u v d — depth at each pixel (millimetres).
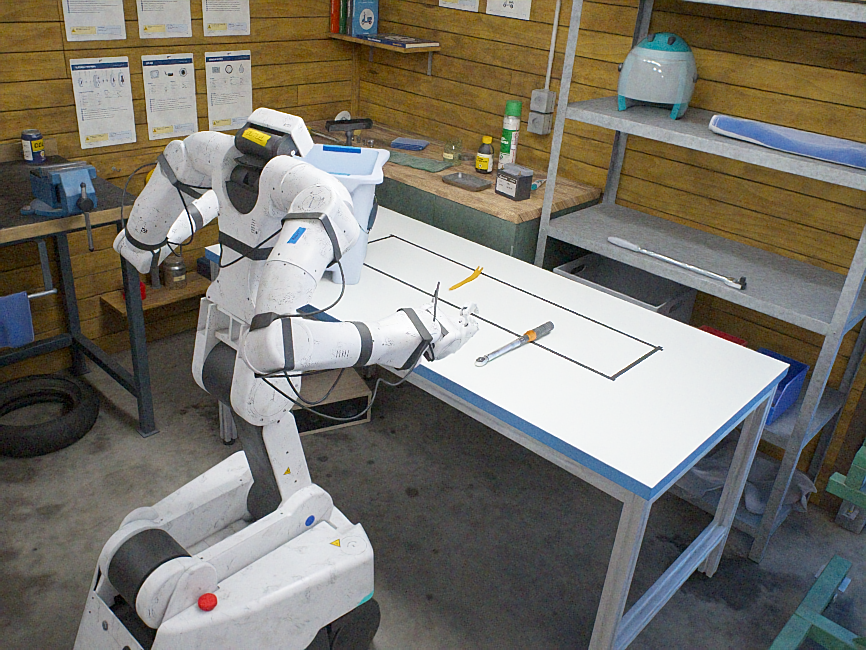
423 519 2487
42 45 2626
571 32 2341
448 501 2575
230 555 1711
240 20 3118
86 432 2718
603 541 2457
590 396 1799
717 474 2572
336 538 1848
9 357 2868
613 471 1563
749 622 2202
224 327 1660
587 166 2954
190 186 1616
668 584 2009
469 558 2346
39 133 2607
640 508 1556
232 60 3159
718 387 1882
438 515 2509
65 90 2735
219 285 1602
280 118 1493
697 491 2505
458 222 2771
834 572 2157
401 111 3569
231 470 2046
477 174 2962
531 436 1692
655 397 1817
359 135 3380
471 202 2699
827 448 2576
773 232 2535
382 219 2794
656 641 2116
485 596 2215
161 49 2933
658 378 1900
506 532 2461
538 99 2973
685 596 2273
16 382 2816
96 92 2807
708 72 2533
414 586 2229
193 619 1605
